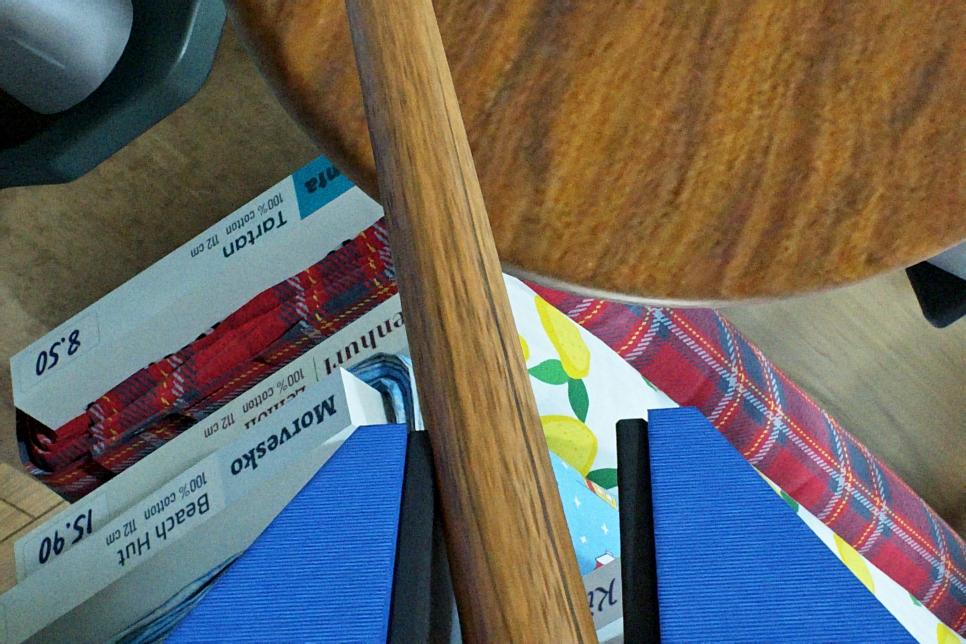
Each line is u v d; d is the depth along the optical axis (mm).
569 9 340
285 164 721
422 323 163
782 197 358
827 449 813
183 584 632
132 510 633
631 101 348
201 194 723
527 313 669
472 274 166
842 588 134
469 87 344
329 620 135
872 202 359
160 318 704
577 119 348
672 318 740
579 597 137
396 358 622
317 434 603
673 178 354
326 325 693
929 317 706
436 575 147
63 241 727
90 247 731
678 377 746
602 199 355
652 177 354
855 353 840
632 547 141
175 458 689
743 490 144
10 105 638
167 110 613
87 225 724
